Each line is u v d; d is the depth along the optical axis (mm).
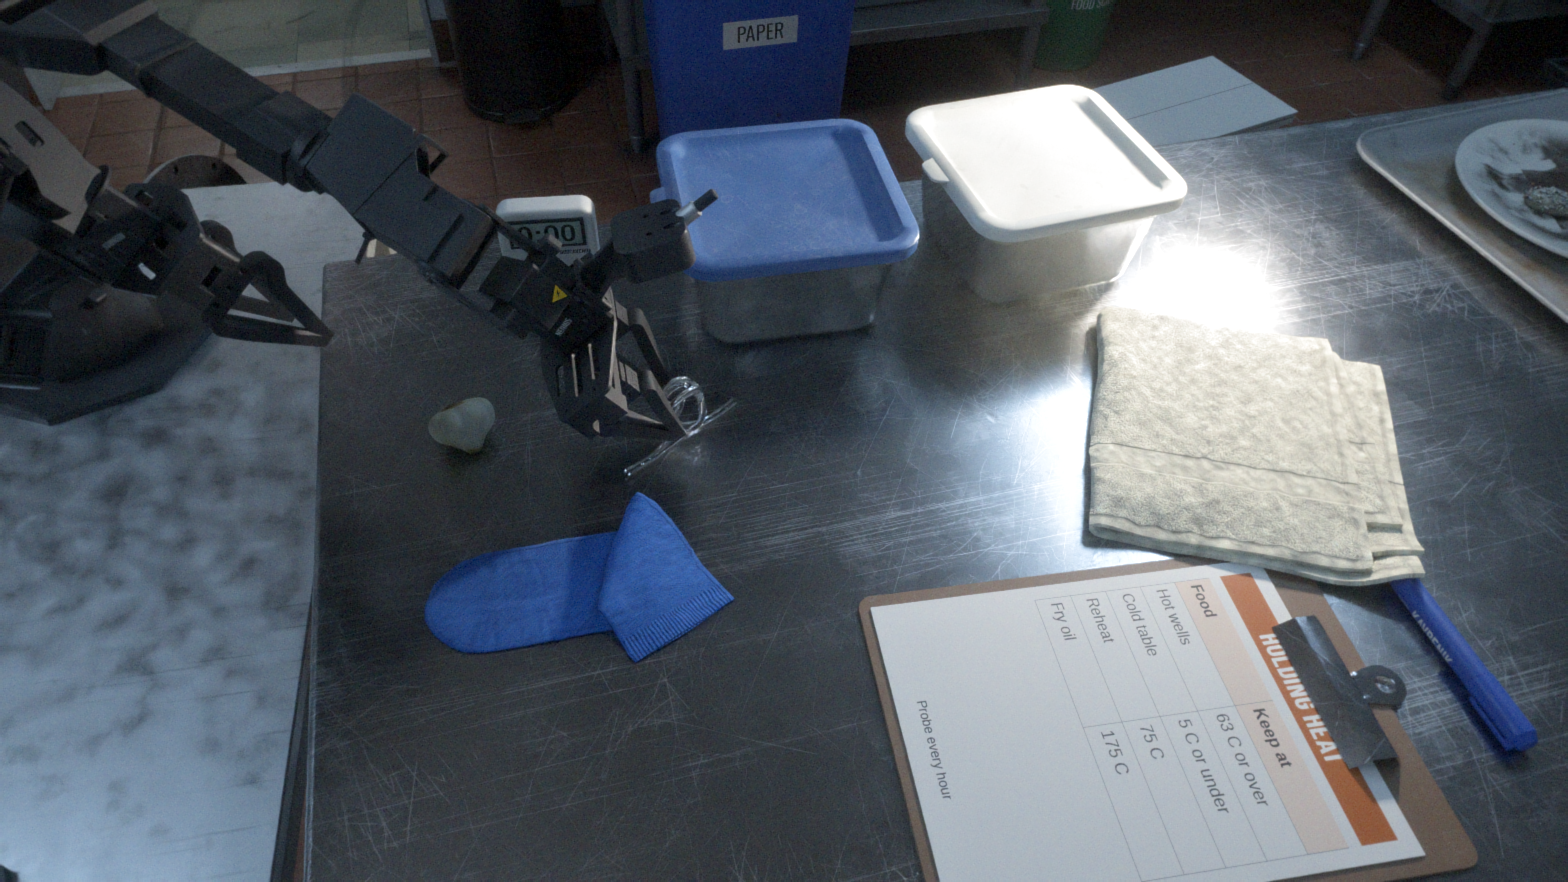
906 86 2922
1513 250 989
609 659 681
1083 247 983
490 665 676
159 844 664
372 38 3035
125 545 817
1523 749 646
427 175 671
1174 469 779
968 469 796
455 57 2713
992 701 662
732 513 763
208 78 642
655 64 2303
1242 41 3135
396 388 841
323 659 677
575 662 679
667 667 678
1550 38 3188
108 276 592
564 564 728
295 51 2976
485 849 598
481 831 605
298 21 3093
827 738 648
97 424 901
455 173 2594
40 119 544
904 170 2645
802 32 2237
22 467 867
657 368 780
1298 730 653
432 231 629
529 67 2655
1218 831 609
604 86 2888
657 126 2756
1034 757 637
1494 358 892
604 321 696
